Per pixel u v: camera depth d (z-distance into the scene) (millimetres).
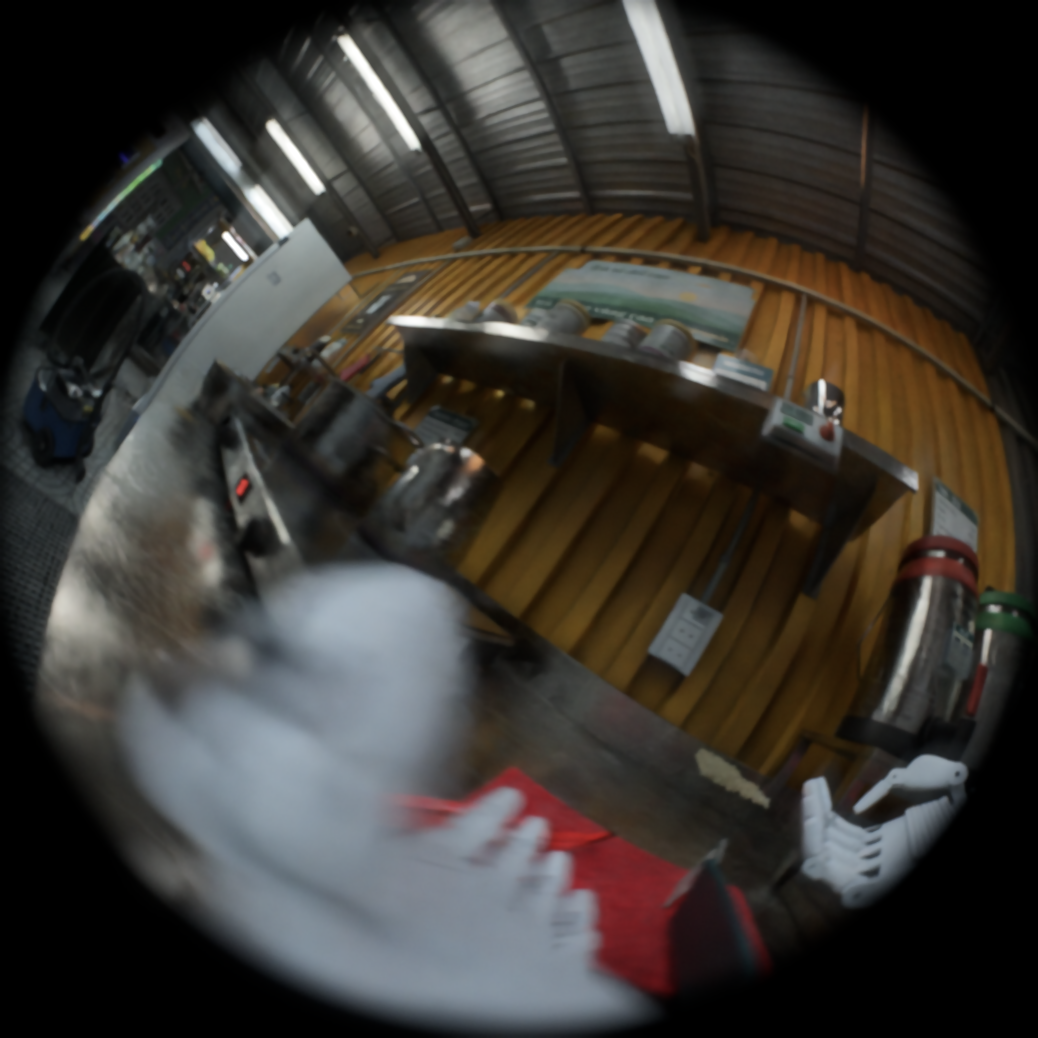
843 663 388
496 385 960
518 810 184
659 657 509
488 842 69
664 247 1149
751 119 475
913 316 535
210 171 1625
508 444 874
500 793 107
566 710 522
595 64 546
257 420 583
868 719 205
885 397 529
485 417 950
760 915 72
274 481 299
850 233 628
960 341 395
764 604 523
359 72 713
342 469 530
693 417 562
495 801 97
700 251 1066
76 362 447
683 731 440
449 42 511
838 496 425
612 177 1251
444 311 1409
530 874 68
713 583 547
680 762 415
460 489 417
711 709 479
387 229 2703
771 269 895
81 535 72
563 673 555
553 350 658
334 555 254
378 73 617
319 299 1769
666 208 1261
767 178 723
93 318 625
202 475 307
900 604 255
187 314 2441
